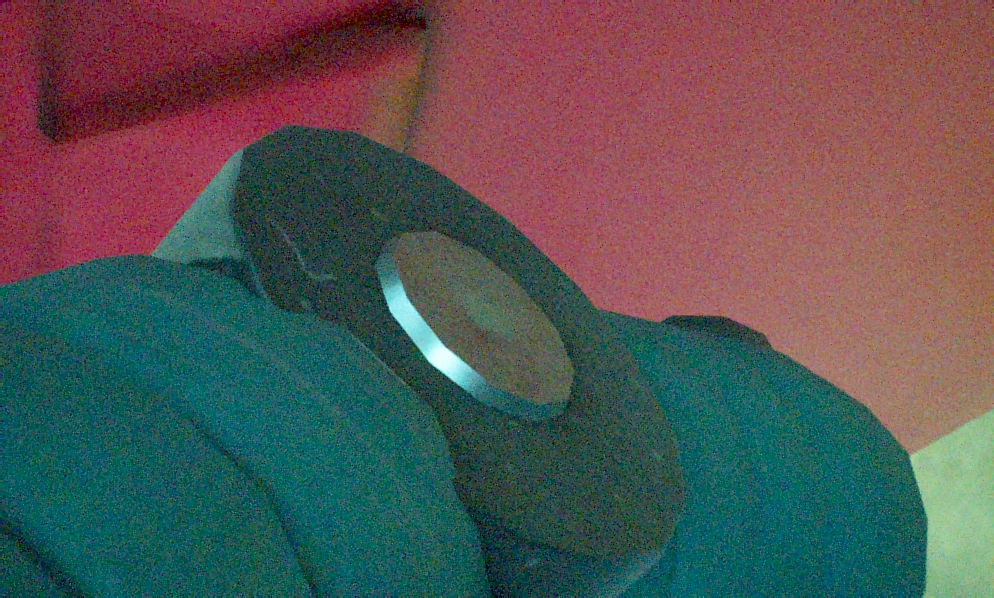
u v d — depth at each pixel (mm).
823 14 196
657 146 194
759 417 63
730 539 60
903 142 231
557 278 60
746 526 61
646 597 57
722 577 59
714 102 195
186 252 50
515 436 50
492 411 51
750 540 61
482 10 159
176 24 137
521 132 176
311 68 146
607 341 59
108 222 146
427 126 166
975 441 474
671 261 215
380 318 50
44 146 136
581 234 197
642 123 189
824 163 222
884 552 67
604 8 170
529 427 51
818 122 213
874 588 67
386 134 157
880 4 202
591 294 209
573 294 60
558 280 60
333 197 53
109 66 136
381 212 55
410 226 55
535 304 56
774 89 201
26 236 142
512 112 173
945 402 321
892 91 219
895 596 68
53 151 137
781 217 225
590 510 50
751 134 205
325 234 51
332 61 147
